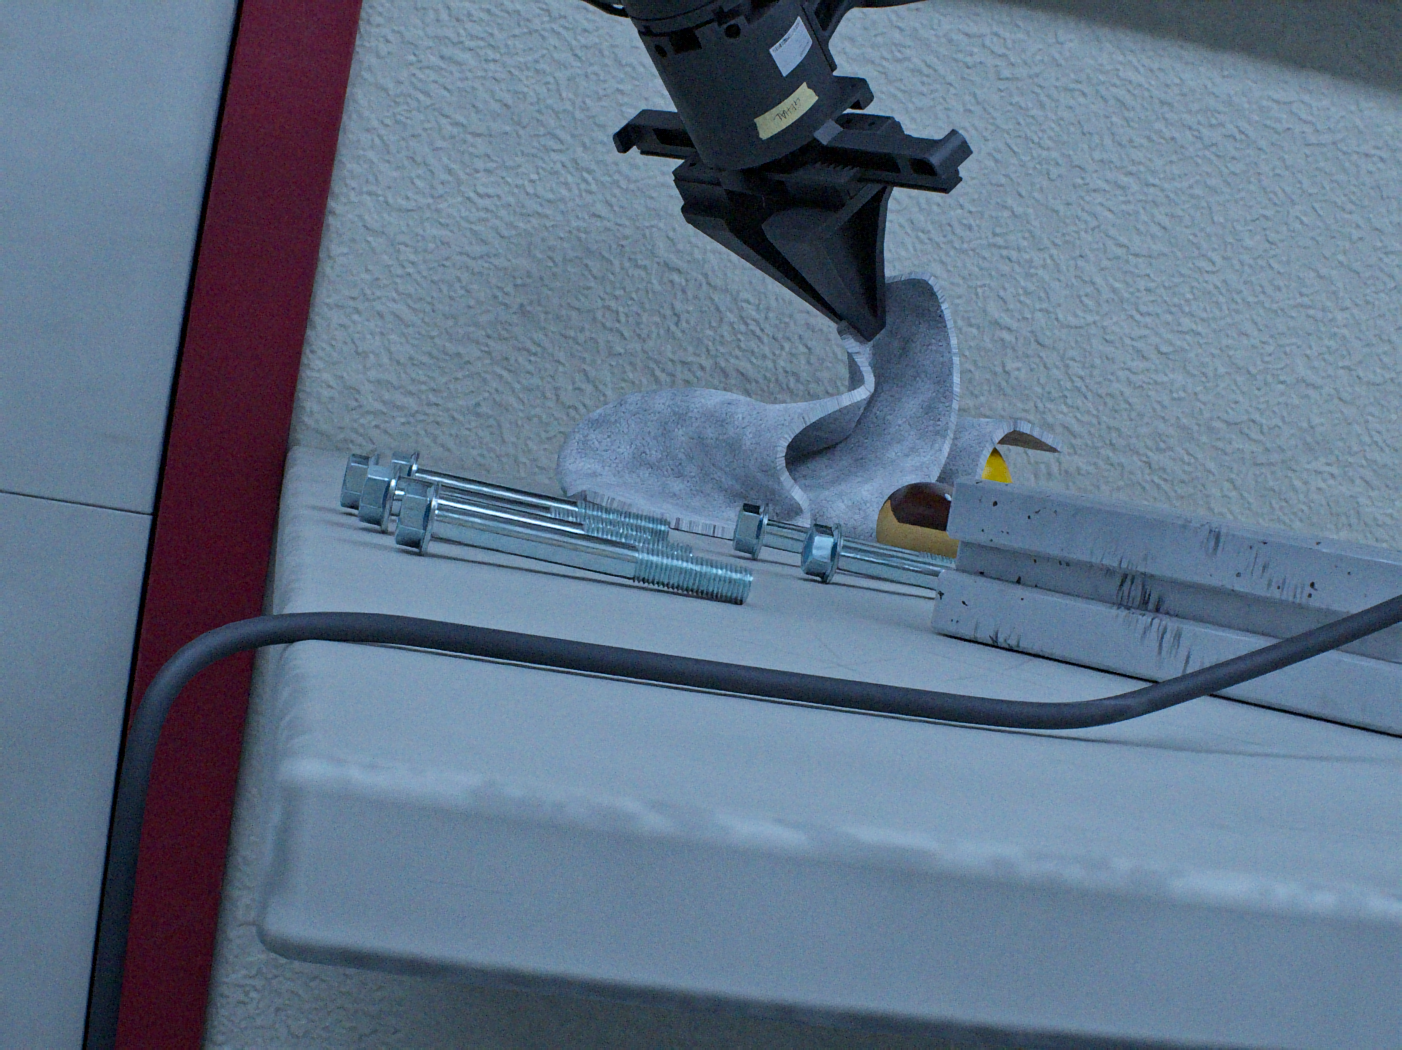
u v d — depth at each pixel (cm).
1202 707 55.1
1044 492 61.2
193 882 105.1
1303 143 111.6
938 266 109.3
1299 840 36.7
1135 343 111.0
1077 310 110.5
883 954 31.9
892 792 35.2
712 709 41.1
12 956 105.2
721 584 61.8
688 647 50.2
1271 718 55.1
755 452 91.0
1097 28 109.6
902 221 108.8
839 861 31.7
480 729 34.8
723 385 108.2
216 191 102.8
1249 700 57.4
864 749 39.3
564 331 106.9
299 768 30.6
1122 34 109.8
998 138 109.2
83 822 105.3
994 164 109.3
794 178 89.0
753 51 86.2
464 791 30.9
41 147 102.6
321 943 30.7
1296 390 112.5
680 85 87.6
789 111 87.6
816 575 74.4
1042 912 32.2
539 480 107.2
